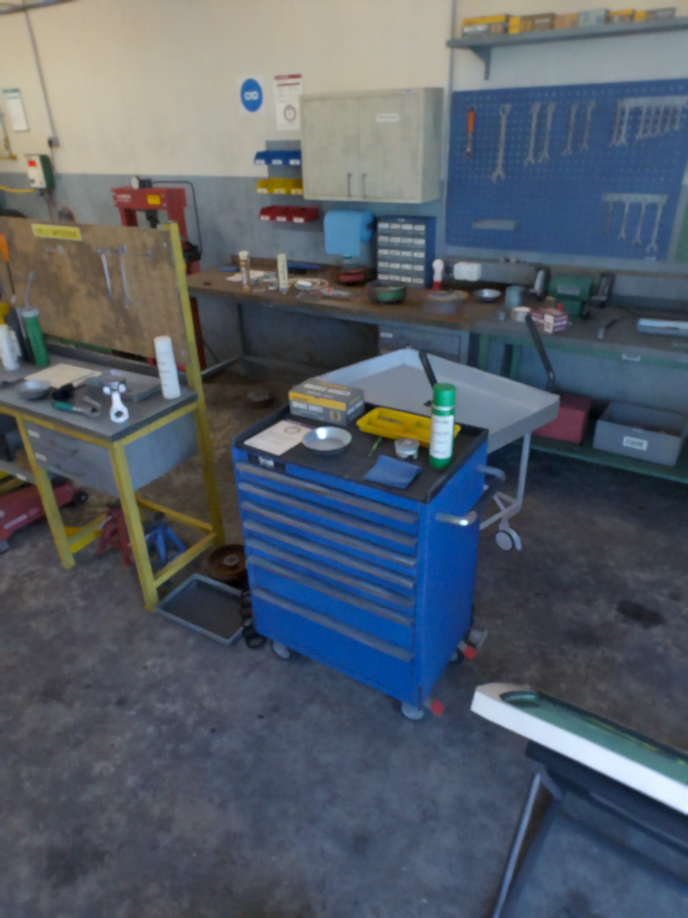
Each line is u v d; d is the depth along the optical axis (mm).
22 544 3135
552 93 3091
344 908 1644
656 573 2774
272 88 3912
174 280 2341
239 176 4328
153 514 3334
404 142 3361
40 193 5453
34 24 4744
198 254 4517
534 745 1459
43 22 4687
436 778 1956
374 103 3358
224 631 2543
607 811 1745
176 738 2116
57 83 4875
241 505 2009
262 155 4065
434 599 1854
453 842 1784
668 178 2983
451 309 3284
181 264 2349
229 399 4670
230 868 1743
